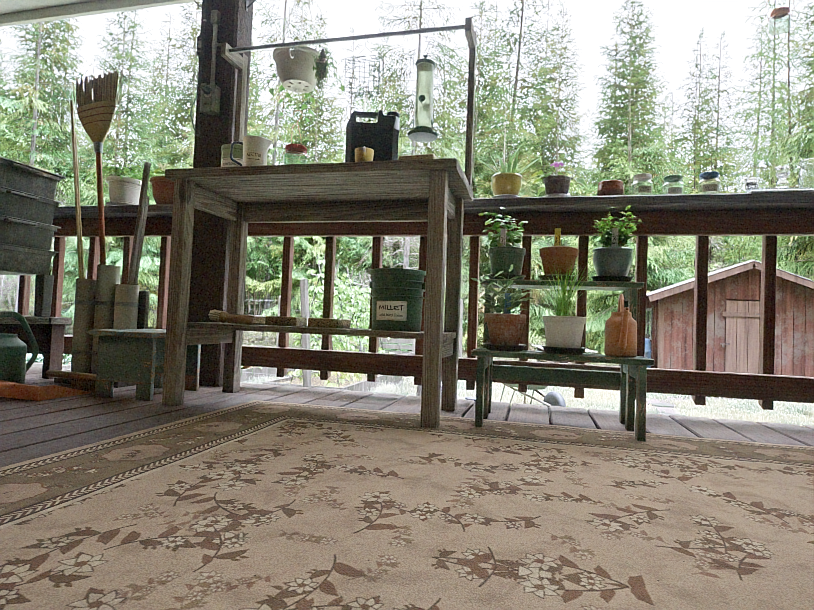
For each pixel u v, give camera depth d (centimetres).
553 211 201.7
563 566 67.0
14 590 56.5
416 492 93.9
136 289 218.1
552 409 198.0
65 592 56.4
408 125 1899.6
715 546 75.1
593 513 86.8
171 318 174.8
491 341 160.9
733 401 960.6
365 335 163.7
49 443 120.0
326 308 227.7
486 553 70.0
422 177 163.5
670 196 183.4
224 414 159.3
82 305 219.5
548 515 85.1
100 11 355.7
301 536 73.1
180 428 137.8
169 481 94.2
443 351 166.5
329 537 73.1
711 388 186.2
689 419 187.5
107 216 251.1
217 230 226.7
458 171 156.3
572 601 58.7
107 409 163.4
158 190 237.9
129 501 83.8
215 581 59.9
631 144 1645.3
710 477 110.9
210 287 226.4
